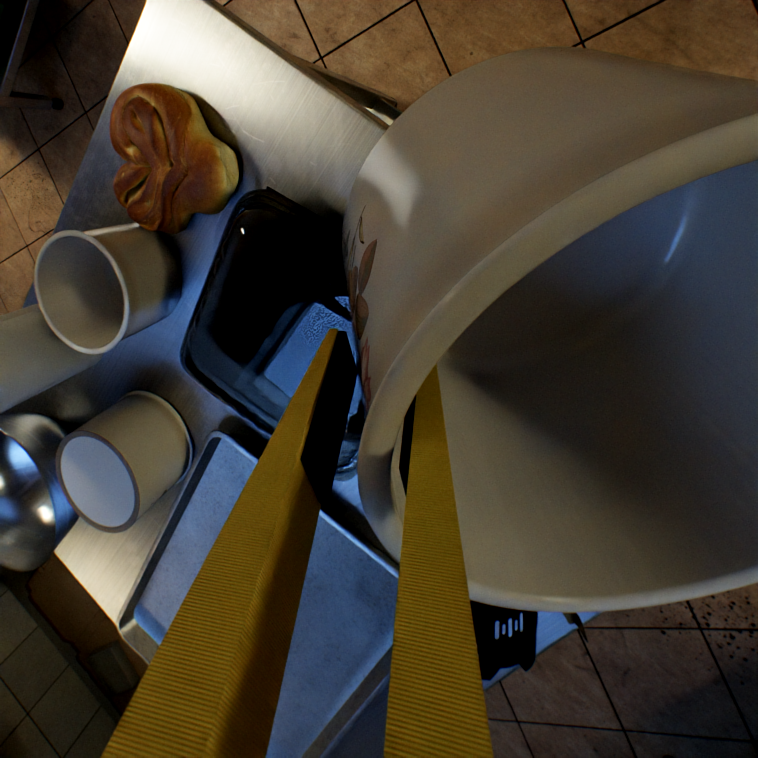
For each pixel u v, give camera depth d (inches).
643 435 5.63
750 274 5.28
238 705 2.27
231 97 17.66
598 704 53.05
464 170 3.40
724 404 5.26
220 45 17.45
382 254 3.86
